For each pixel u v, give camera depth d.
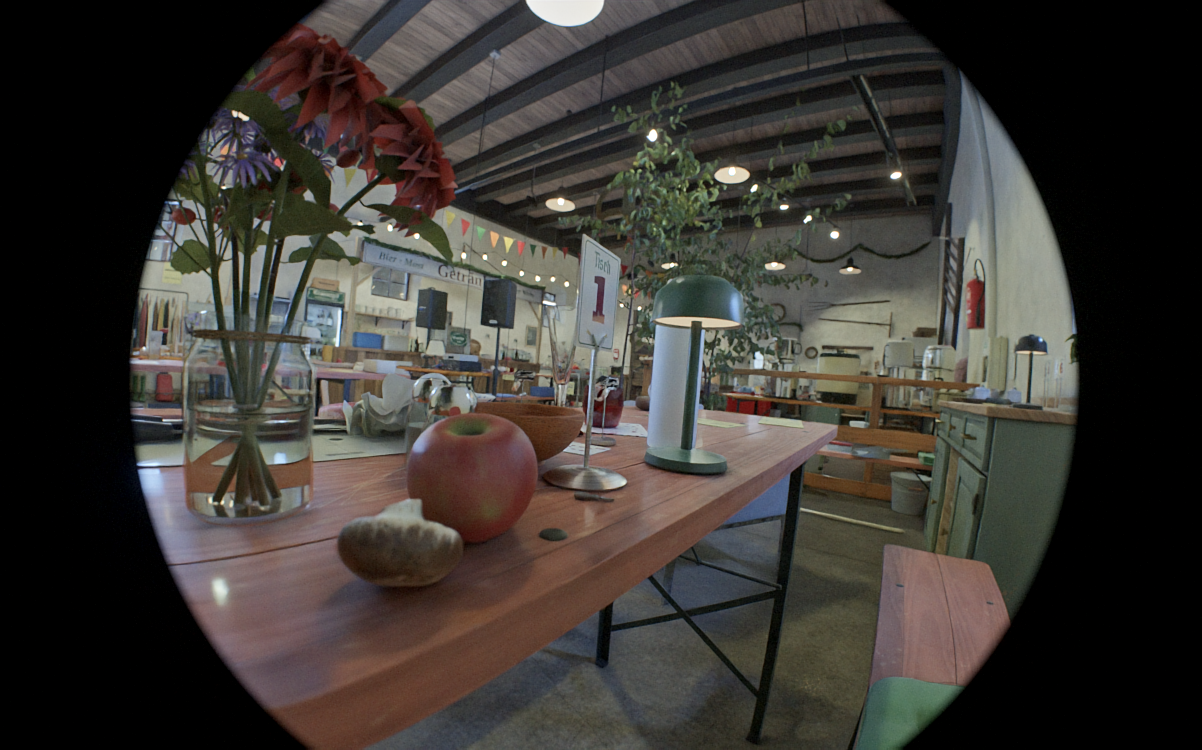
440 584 0.168
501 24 3.818
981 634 0.548
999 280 2.683
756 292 9.593
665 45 3.978
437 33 4.129
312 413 0.228
